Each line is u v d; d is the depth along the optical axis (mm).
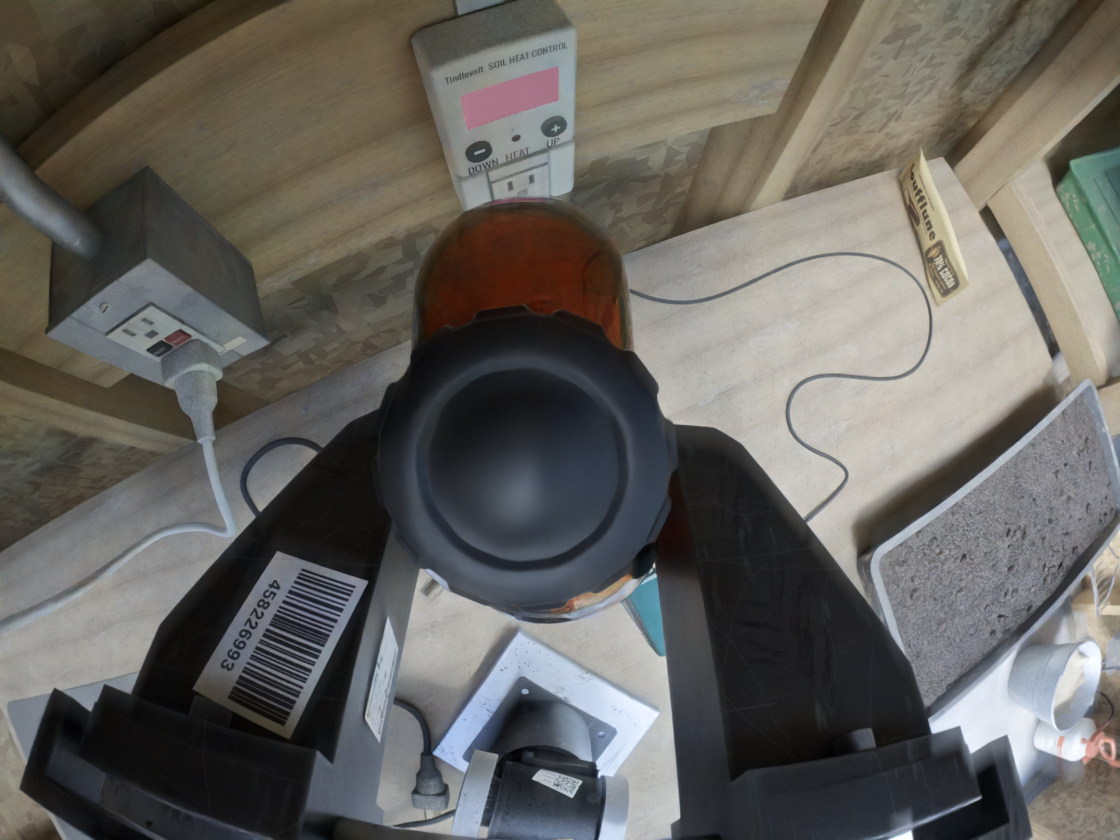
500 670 388
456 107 215
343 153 254
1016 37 396
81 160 159
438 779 365
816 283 466
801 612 75
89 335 192
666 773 380
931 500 422
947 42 402
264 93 191
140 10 154
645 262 470
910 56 423
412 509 54
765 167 422
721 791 56
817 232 477
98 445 519
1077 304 442
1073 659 965
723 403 444
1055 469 382
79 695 381
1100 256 432
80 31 139
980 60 447
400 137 262
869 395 443
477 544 55
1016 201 477
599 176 497
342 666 65
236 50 162
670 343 455
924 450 432
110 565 209
